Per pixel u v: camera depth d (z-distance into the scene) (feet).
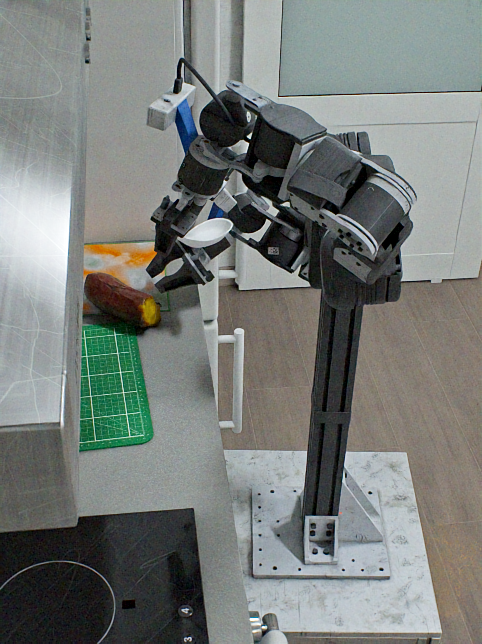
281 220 5.009
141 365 4.818
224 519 3.988
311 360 9.649
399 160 9.906
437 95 9.495
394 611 5.282
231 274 6.289
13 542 3.833
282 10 8.791
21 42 1.898
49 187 1.494
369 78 9.320
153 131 5.436
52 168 1.552
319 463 5.303
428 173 10.046
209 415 4.530
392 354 9.759
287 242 5.068
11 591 3.632
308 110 9.416
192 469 4.228
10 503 1.134
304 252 5.099
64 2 2.274
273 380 9.372
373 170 3.278
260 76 9.136
